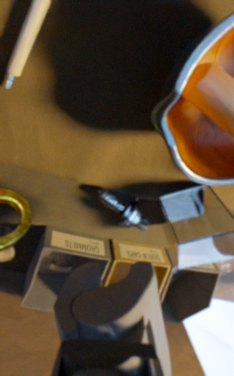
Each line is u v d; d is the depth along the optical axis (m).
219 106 0.132
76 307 0.127
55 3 0.147
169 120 0.172
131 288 0.140
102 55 0.168
